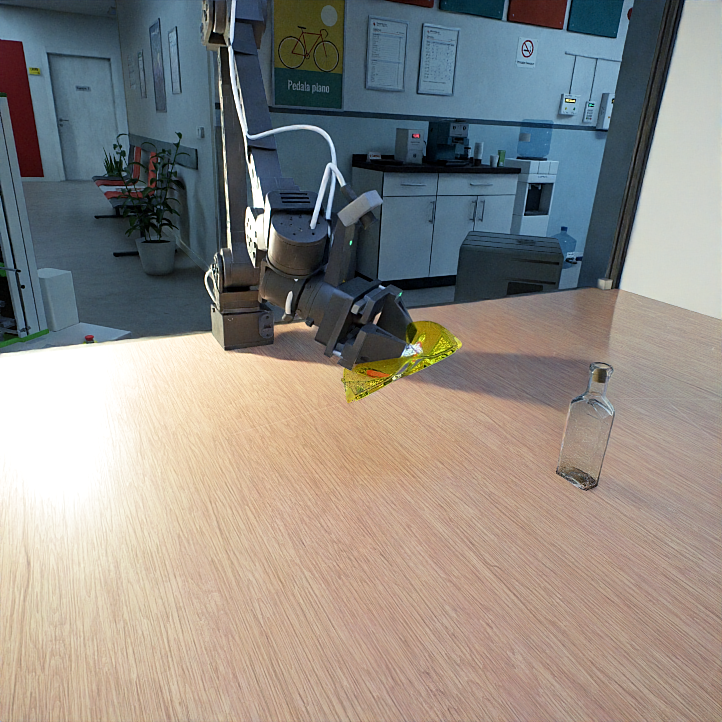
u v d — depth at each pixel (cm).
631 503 65.0
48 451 69.6
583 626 48.3
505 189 430.7
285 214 56.1
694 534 60.3
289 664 43.6
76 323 269.0
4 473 65.0
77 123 1001.6
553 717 40.6
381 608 49.1
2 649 43.7
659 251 147.0
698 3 130.0
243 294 100.0
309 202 57.1
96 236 565.7
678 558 56.7
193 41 387.3
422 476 68.2
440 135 408.3
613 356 109.0
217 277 97.7
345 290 56.9
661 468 72.3
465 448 74.7
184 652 44.2
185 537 56.4
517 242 316.7
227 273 95.9
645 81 290.8
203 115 391.0
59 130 993.1
